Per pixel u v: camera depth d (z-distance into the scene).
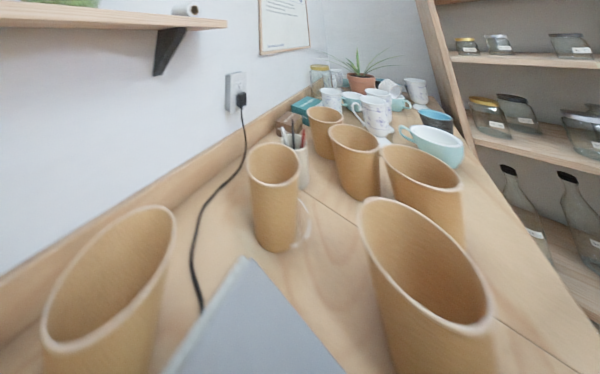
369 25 1.184
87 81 0.288
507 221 0.301
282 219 0.272
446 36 0.912
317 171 0.425
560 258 0.540
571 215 0.628
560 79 0.682
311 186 0.383
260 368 0.145
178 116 0.393
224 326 0.167
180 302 0.218
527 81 0.730
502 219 0.305
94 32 0.305
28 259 0.216
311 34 1.137
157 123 0.358
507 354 0.177
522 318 0.199
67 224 0.249
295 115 0.635
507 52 0.756
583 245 0.571
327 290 0.225
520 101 0.640
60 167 0.252
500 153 0.748
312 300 0.217
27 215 0.225
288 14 0.904
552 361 0.173
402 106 0.728
